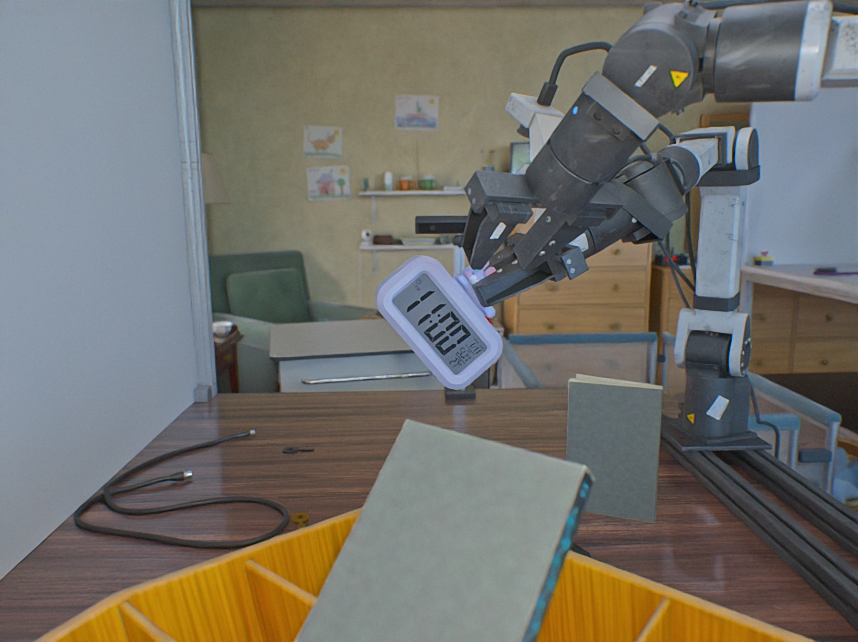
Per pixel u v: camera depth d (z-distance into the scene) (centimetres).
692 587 64.8
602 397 77.8
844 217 367.7
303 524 78.1
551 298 394.7
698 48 41.2
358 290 439.9
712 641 37.6
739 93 41.1
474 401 126.9
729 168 85.6
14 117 71.0
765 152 359.3
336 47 412.6
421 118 421.6
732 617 36.5
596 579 42.0
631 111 43.0
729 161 83.6
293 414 120.2
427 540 31.0
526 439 106.1
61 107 80.7
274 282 392.0
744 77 40.0
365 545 32.6
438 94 419.5
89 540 75.3
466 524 30.4
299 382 151.8
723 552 71.2
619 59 42.1
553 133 50.0
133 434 100.2
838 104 356.6
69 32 82.9
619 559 70.1
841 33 37.3
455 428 111.7
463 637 27.4
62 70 81.1
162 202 113.6
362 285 439.4
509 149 426.9
